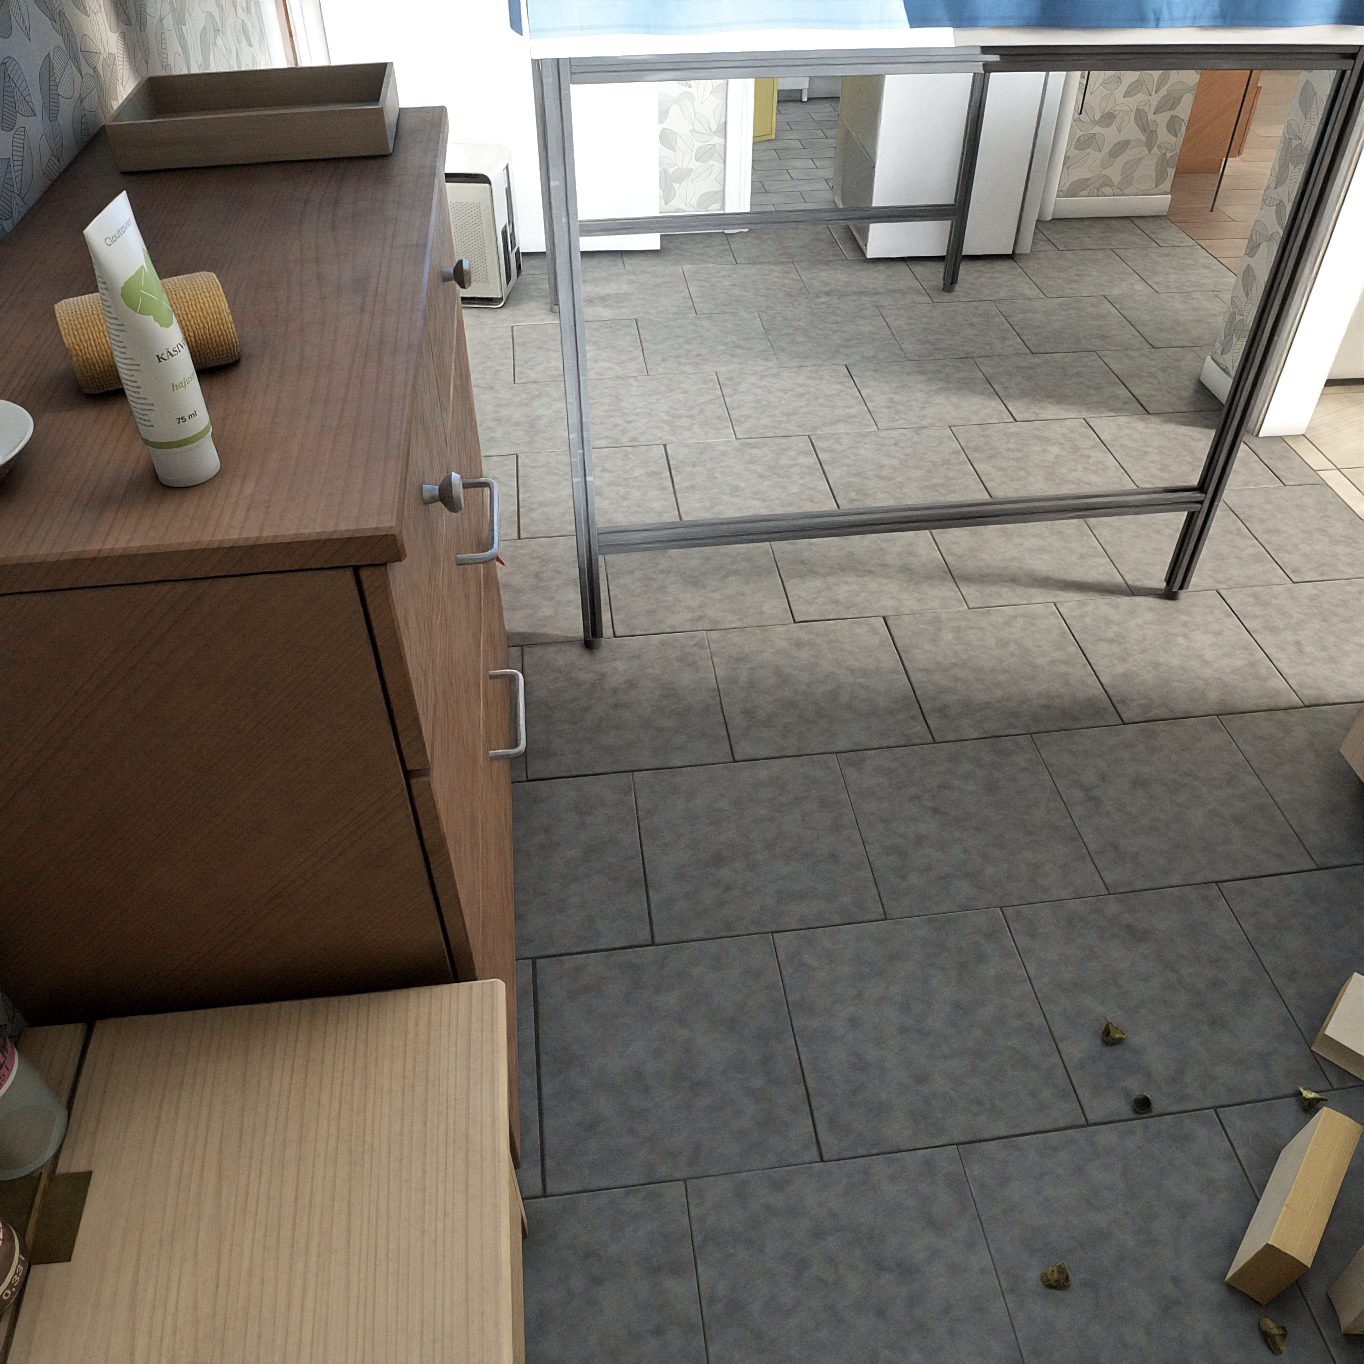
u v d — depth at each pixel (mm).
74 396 711
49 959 806
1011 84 2719
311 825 745
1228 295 2870
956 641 1845
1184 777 1621
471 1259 704
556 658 1814
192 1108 777
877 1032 1322
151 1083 791
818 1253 1136
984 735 1685
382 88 1072
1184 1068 1284
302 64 2729
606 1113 1248
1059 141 3093
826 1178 1194
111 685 646
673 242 3104
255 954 831
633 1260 1132
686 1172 1199
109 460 653
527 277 2928
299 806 732
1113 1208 1167
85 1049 815
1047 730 1693
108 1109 776
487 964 979
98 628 618
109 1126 767
